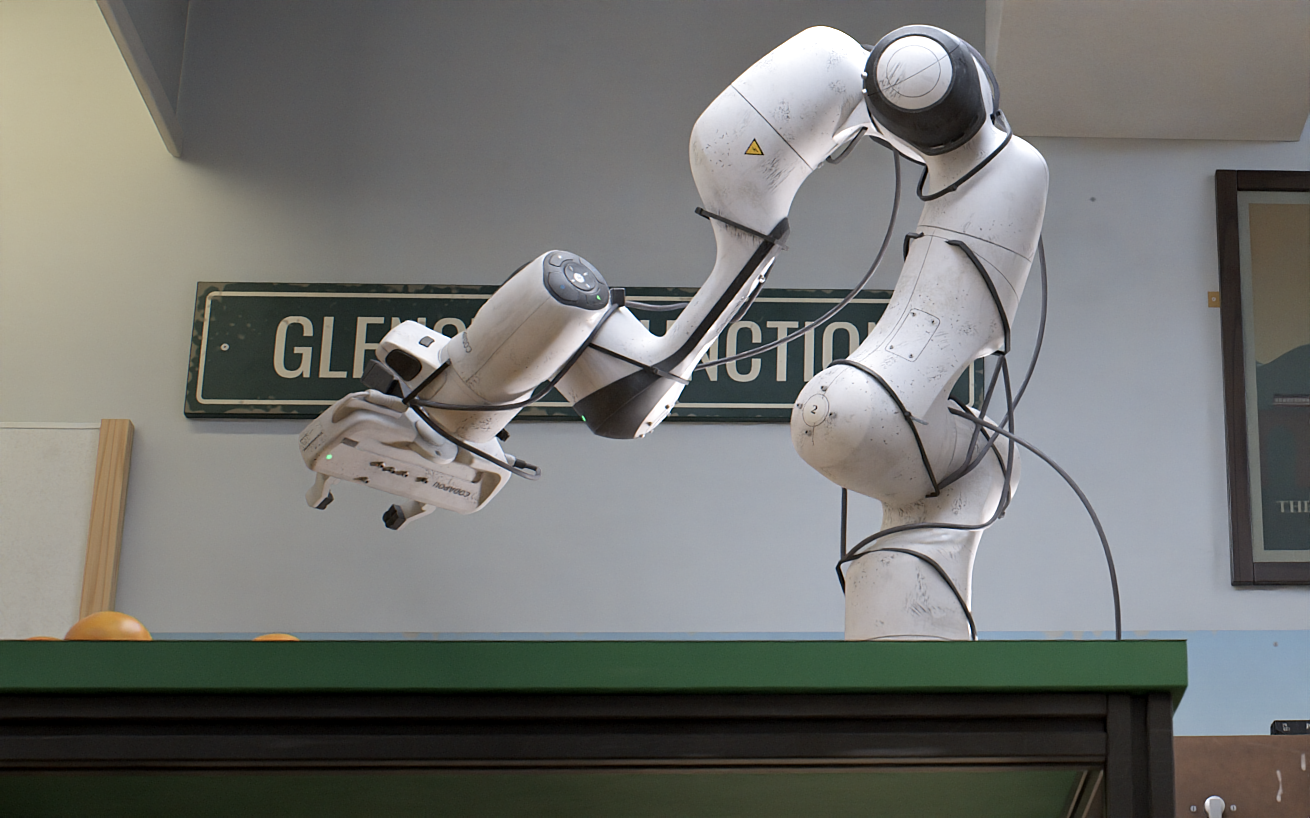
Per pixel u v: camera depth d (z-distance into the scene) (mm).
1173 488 4043
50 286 3941
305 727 1942
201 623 3791
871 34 4255
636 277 4060
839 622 3906
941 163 2698
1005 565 3968
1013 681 2002
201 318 3933
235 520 3851
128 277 3961
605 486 3937
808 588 3919
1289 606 3999
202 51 4105
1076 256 4160
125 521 3830
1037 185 2710
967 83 2663
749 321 4036
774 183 2711
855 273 4106
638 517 3926
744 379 4002
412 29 4161
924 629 2573
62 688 1910
